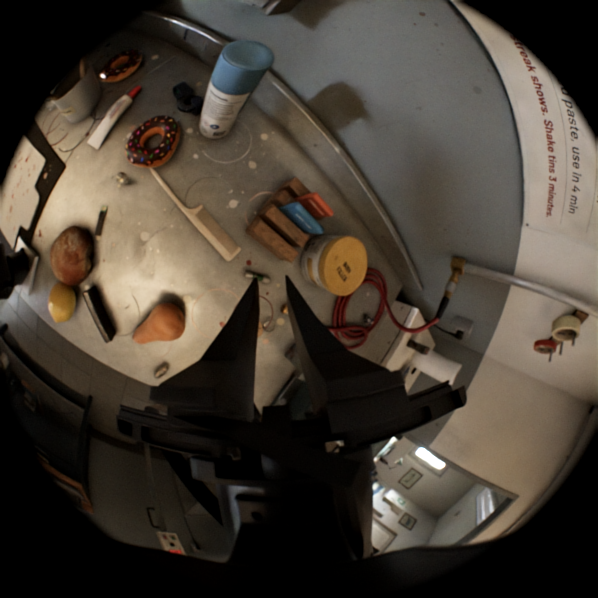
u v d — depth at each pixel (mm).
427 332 847
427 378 1000
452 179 246
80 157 121
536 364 421
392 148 273
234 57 94
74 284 165
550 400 336
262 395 480
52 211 111
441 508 1266
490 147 145
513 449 365
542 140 61
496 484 289
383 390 58
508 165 142
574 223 82
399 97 173
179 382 51
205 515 642
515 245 236
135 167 206
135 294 264
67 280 145
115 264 230
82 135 101
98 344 223
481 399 696
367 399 57
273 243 343
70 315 156
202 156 269
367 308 627
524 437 355
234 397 67
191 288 325
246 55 99
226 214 328
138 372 284
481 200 233
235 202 330
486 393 693
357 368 62
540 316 279
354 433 50
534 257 209
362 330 610
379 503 1583
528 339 385
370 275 575
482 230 283
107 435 745
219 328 374
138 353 281
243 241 360
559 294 168
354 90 198
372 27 76
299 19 87
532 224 167
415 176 298
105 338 209
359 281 434
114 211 207
